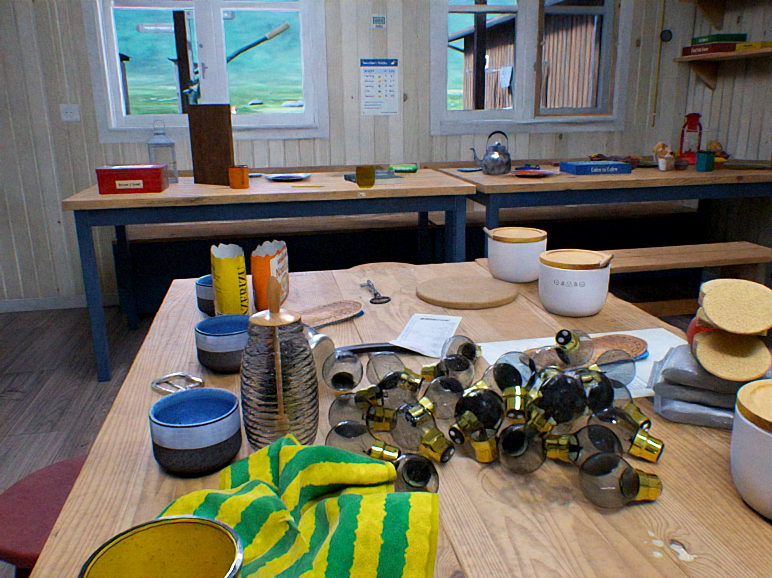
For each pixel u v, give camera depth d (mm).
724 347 679
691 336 825
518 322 1022
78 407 2446
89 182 3523
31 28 3285
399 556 456
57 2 3277
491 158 3104
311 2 3504
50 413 2400
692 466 613
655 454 610
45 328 3332
